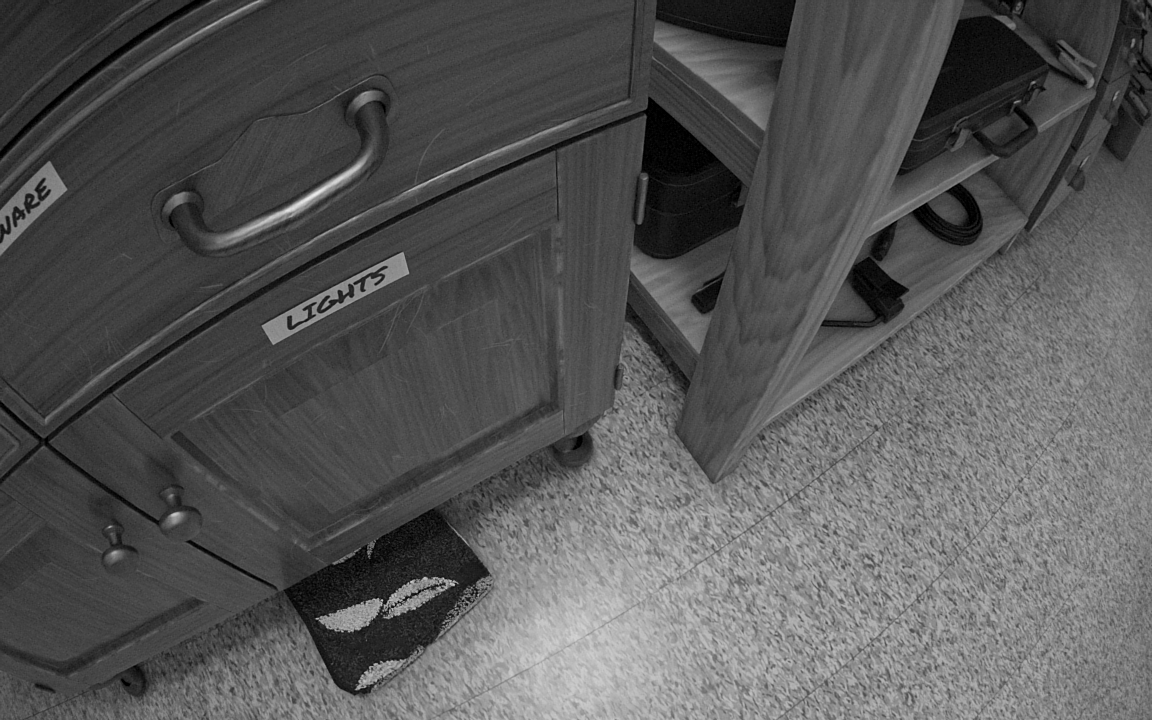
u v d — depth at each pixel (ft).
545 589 2.540
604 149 1.193
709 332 2.123
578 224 1.343
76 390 0.840
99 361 0.840
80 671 1.549
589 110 1.085
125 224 0.707
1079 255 3.423
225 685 2.278
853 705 2.257
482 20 0.812
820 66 1.103
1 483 0.814
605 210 1.354
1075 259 3.401
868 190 1.197
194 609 1.716
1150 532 2.439
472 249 1.221
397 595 2.375
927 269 2.793
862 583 2.510
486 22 0.819
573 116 1.077
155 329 0.884
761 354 1.893
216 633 2.389
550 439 2.195
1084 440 2.769
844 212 1.280
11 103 0.417
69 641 1.374
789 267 1.564
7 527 0.890
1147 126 4.804
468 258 1.236
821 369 2.541
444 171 1.020
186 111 0.648
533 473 2.767
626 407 2.905
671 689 2.341
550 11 0.859
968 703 2.187
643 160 2.383
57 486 0.947
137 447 1.047
